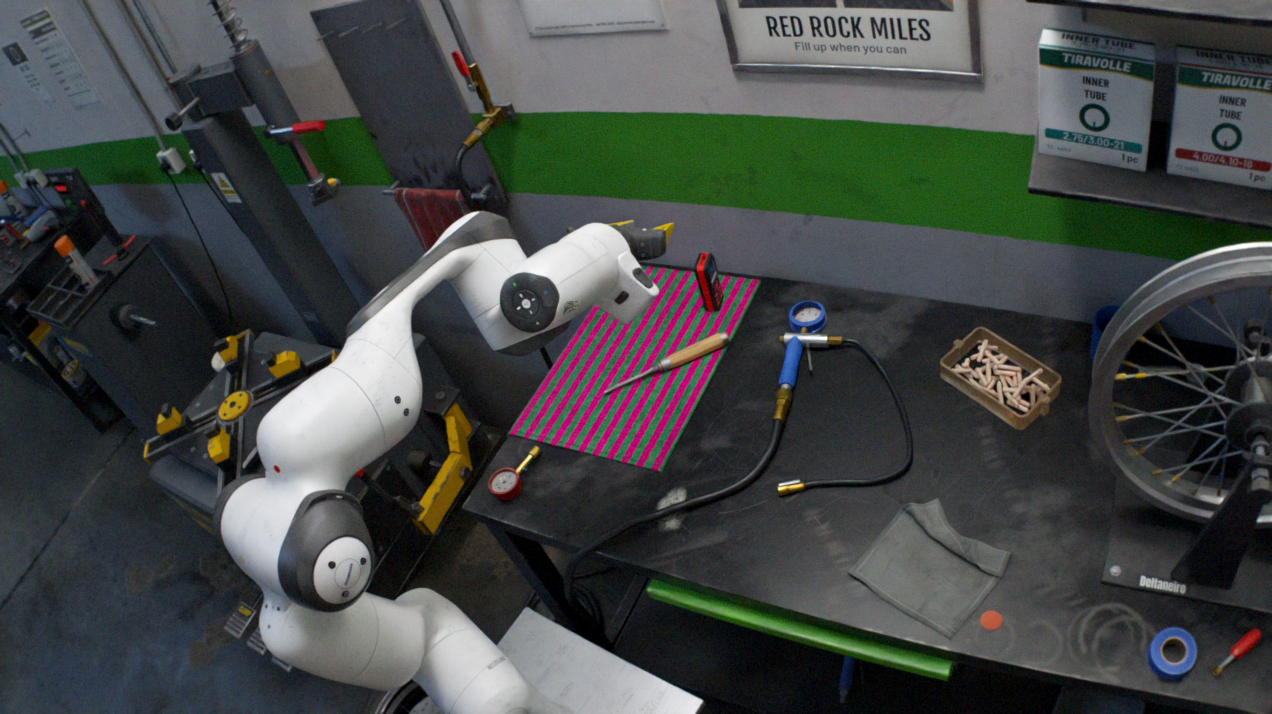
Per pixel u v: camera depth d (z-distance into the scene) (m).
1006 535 1.154
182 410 3.070
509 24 1.492
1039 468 1.212
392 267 2.351
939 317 1.487
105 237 3.002
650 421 1.504
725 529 1.309
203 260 2.987
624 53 1.432
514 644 1.401
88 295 2.604
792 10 1.215
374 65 1.720
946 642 1.072
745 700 1.780
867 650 1.150
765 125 1.416
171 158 2.423
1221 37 0.892
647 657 1.923
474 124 1.743
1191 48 0.859
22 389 4.147
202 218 2.719
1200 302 1.215
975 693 1.626
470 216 0.990
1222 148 0.883
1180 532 1.044
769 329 1.587
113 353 2.752
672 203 1.665
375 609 0.872
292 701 2.261
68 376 3.466
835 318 1.559
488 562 2.452
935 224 1.400
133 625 2.627
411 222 1.997
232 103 1.770
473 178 1.867
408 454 2.386
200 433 2.095
